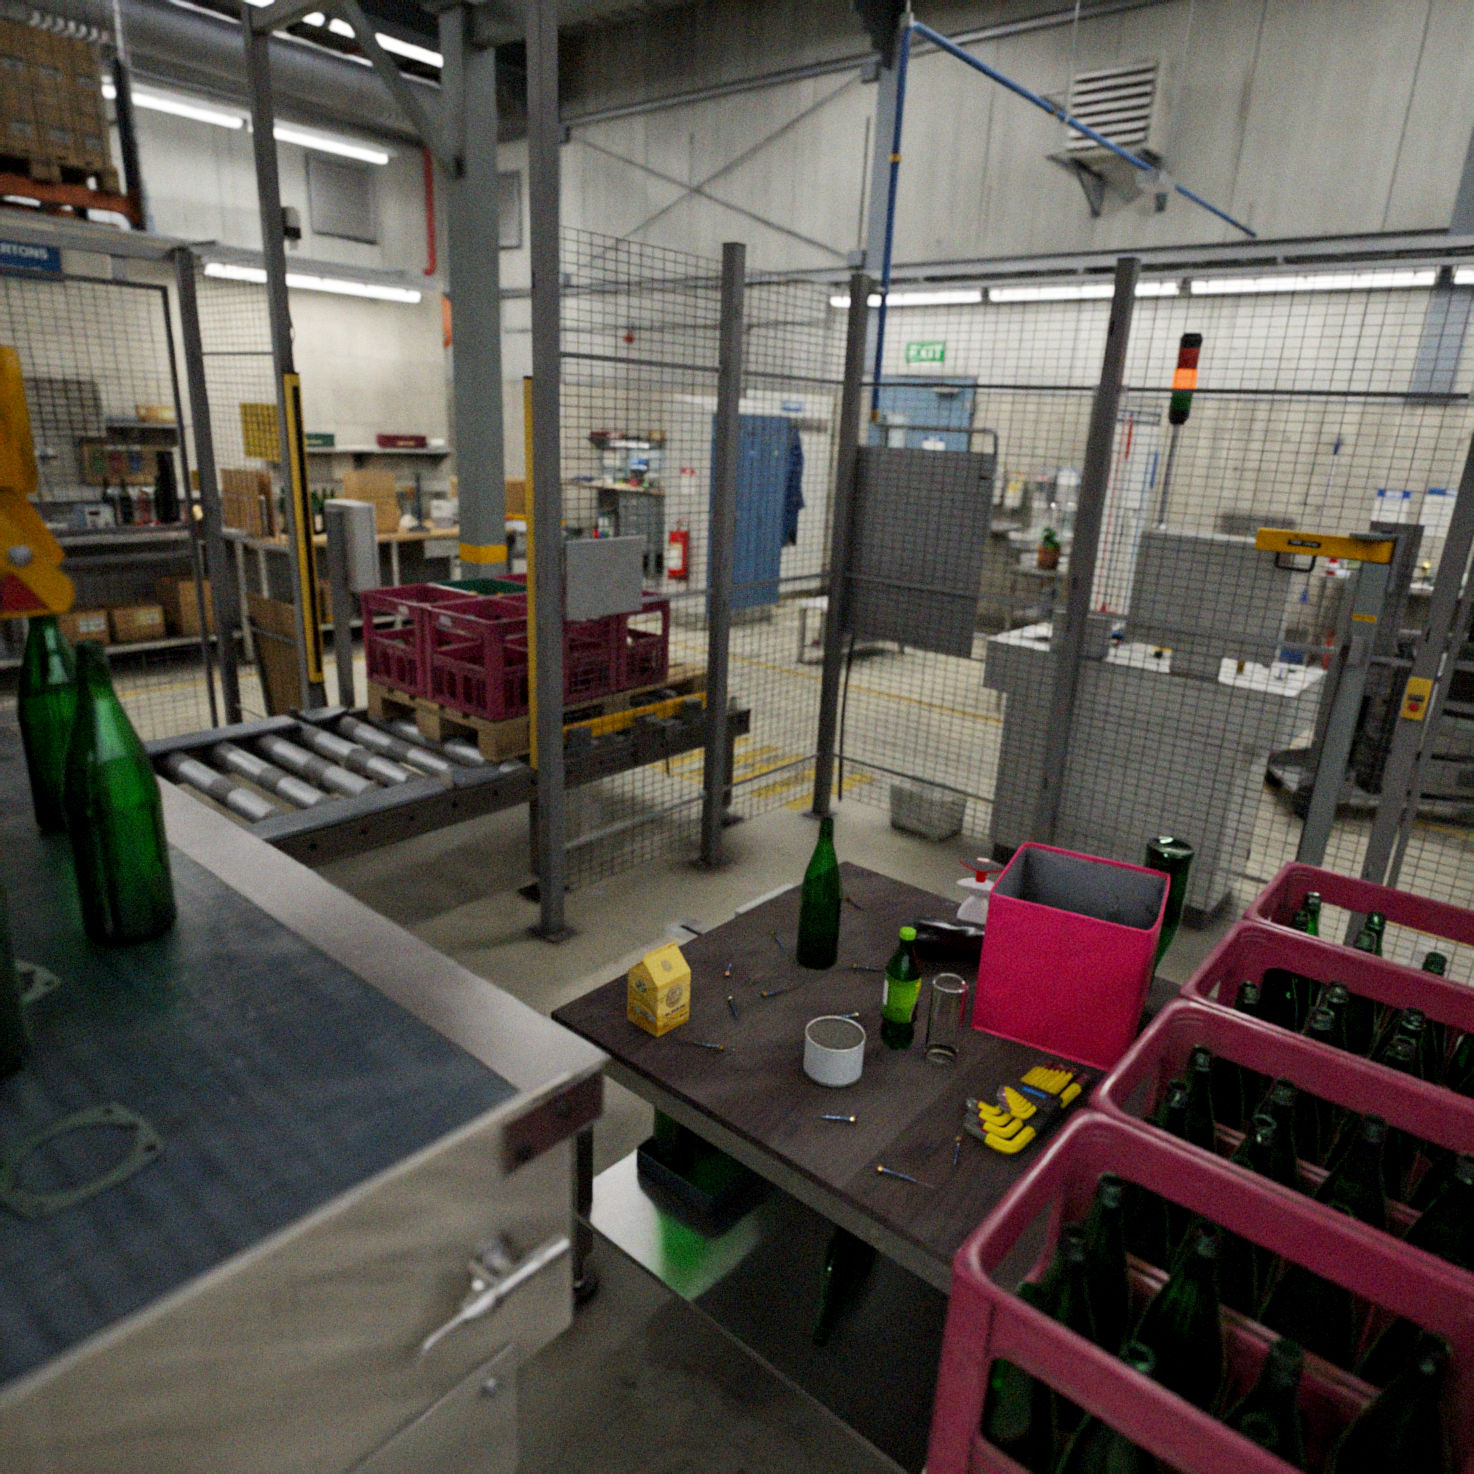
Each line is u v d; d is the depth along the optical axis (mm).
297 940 1065
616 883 3798
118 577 6546
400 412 7776
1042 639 3975
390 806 3089
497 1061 884
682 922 3530
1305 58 6745
